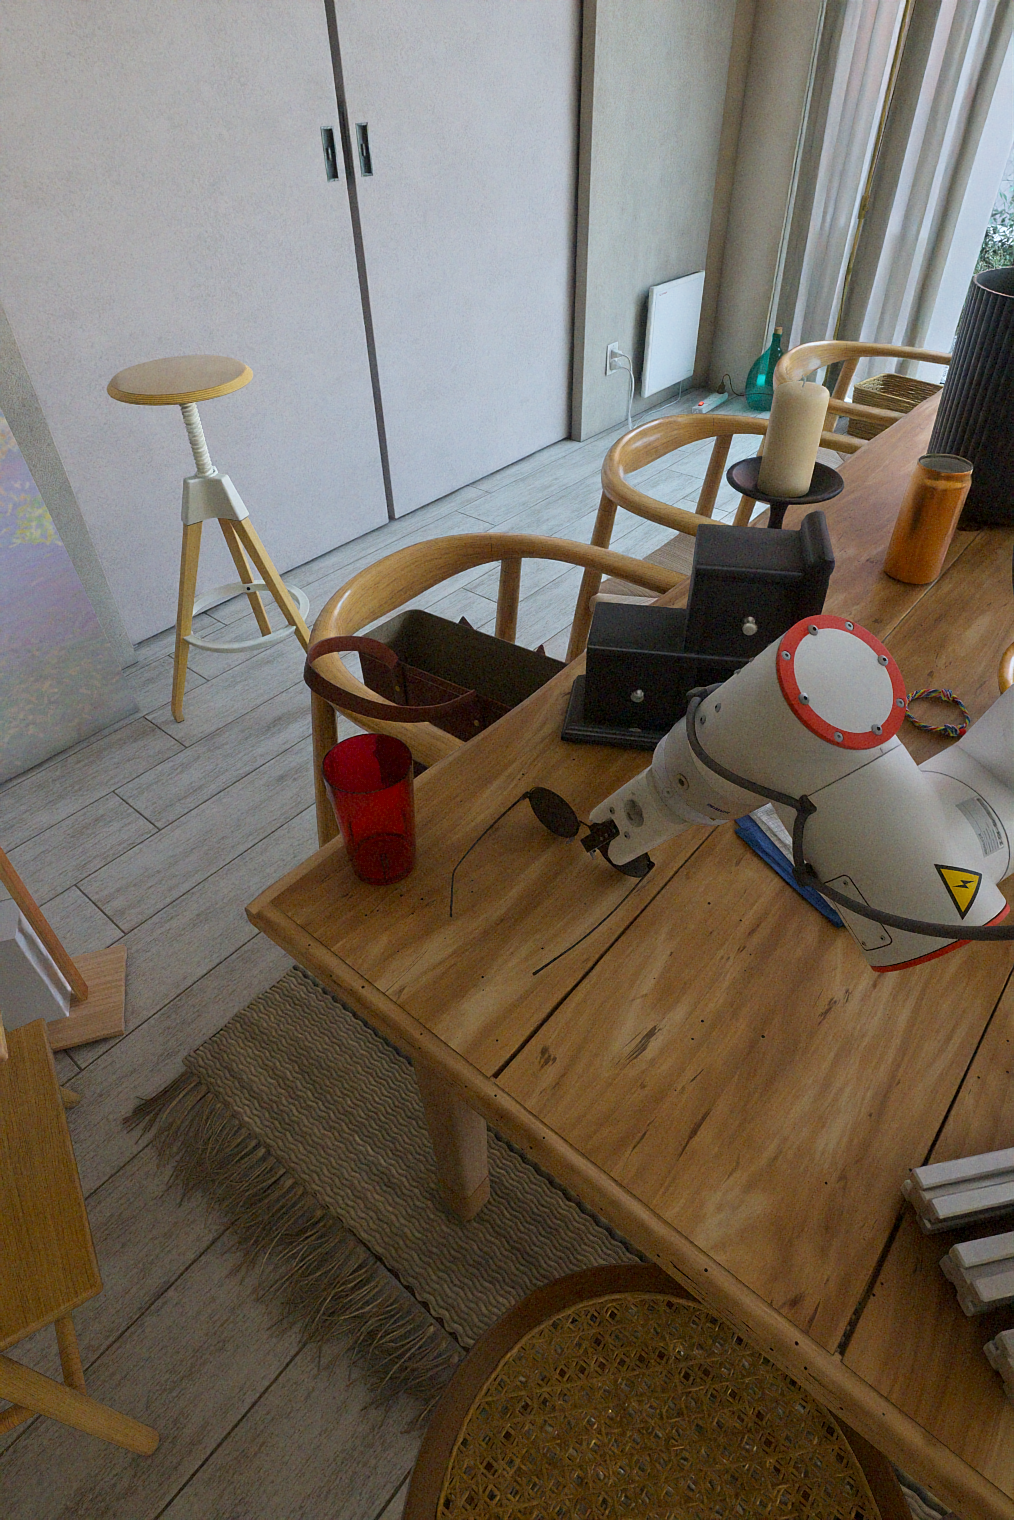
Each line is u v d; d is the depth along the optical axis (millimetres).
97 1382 1099
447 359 2912
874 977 665
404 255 2595
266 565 1993
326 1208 1256
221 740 2110
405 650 1256
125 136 1885
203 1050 1453
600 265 3227
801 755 447
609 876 750
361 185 2384
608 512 1598
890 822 431
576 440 3623
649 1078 605
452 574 1383
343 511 2834
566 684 973
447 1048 628
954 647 1017
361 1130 1341
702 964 678
